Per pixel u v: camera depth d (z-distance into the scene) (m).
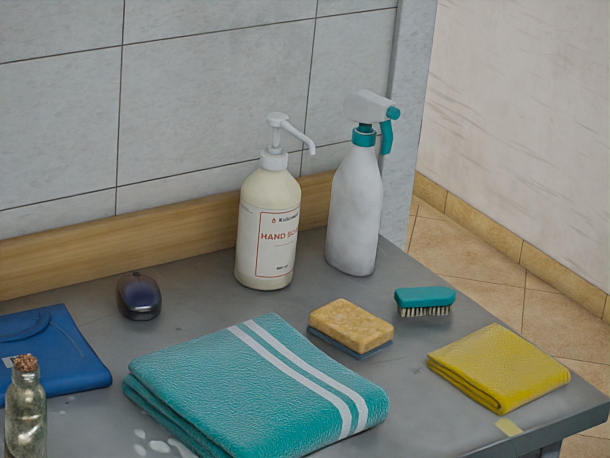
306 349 1.729
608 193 3.653
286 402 1.620
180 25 1.858
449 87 4.095
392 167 2.174
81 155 1.856
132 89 1.858
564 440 3.240
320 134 2.081
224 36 1.907
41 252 1.857
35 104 1.782
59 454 1.576
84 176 1.873
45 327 1.756
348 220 1.973
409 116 2.149
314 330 1.853
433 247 4.027
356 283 1.987
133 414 1.659
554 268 3.867
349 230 1.978
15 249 1.831
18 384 1.376
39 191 1.842
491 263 3.975
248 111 1.986
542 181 3.851
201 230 1.999
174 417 1.610
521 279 3.909
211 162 1.986
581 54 3.635
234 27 1.910
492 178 4.018
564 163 3.767
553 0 3.679
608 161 3.631
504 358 1.805
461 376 1.764
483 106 3.990
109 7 1.784
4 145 1.781
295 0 1.949
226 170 2.008
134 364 1.660
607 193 3.656
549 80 3.752
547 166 3.823
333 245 2.009
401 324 1.900
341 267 2.008
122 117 1.868
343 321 1.834
